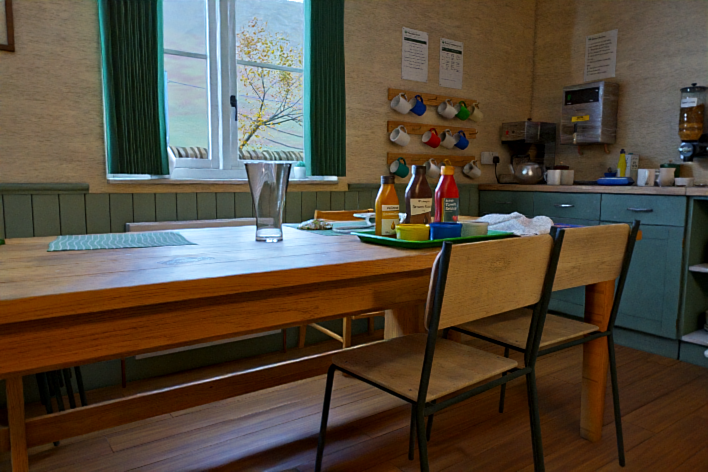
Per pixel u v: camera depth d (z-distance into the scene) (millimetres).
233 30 2668
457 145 3386
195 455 1747
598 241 1535
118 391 2262
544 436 1892
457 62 3414
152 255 1136
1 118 2004
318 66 2693
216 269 968
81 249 1210
